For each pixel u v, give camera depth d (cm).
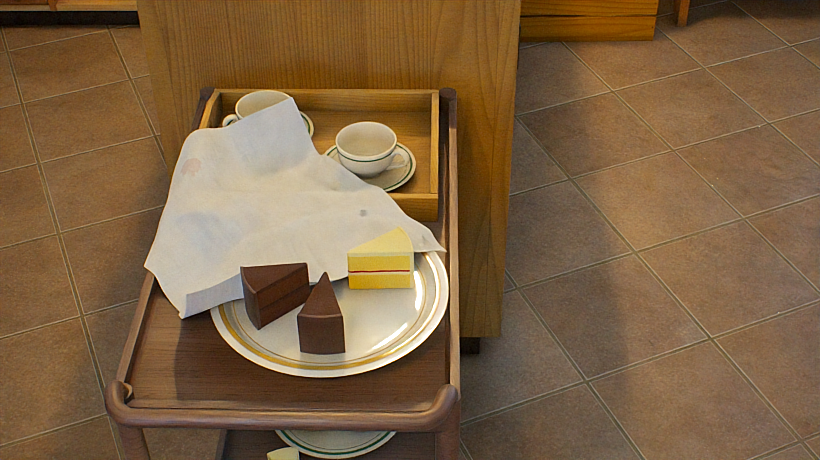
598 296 248.2
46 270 256.1
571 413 222.5
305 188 164.2
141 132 298.0
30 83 317.0
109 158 289.1
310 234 148.0
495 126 194.0
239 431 203.4
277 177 166.9
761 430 218.7
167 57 186.3
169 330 143.9
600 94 310.7
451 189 162.4
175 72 188.2
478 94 189.8
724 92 310.8
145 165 286.7
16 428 220.4
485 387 227.9
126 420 124.2
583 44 330.9
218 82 189.3
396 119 178.5
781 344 236.5
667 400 224.8
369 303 139.3
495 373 230.8
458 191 203.4
